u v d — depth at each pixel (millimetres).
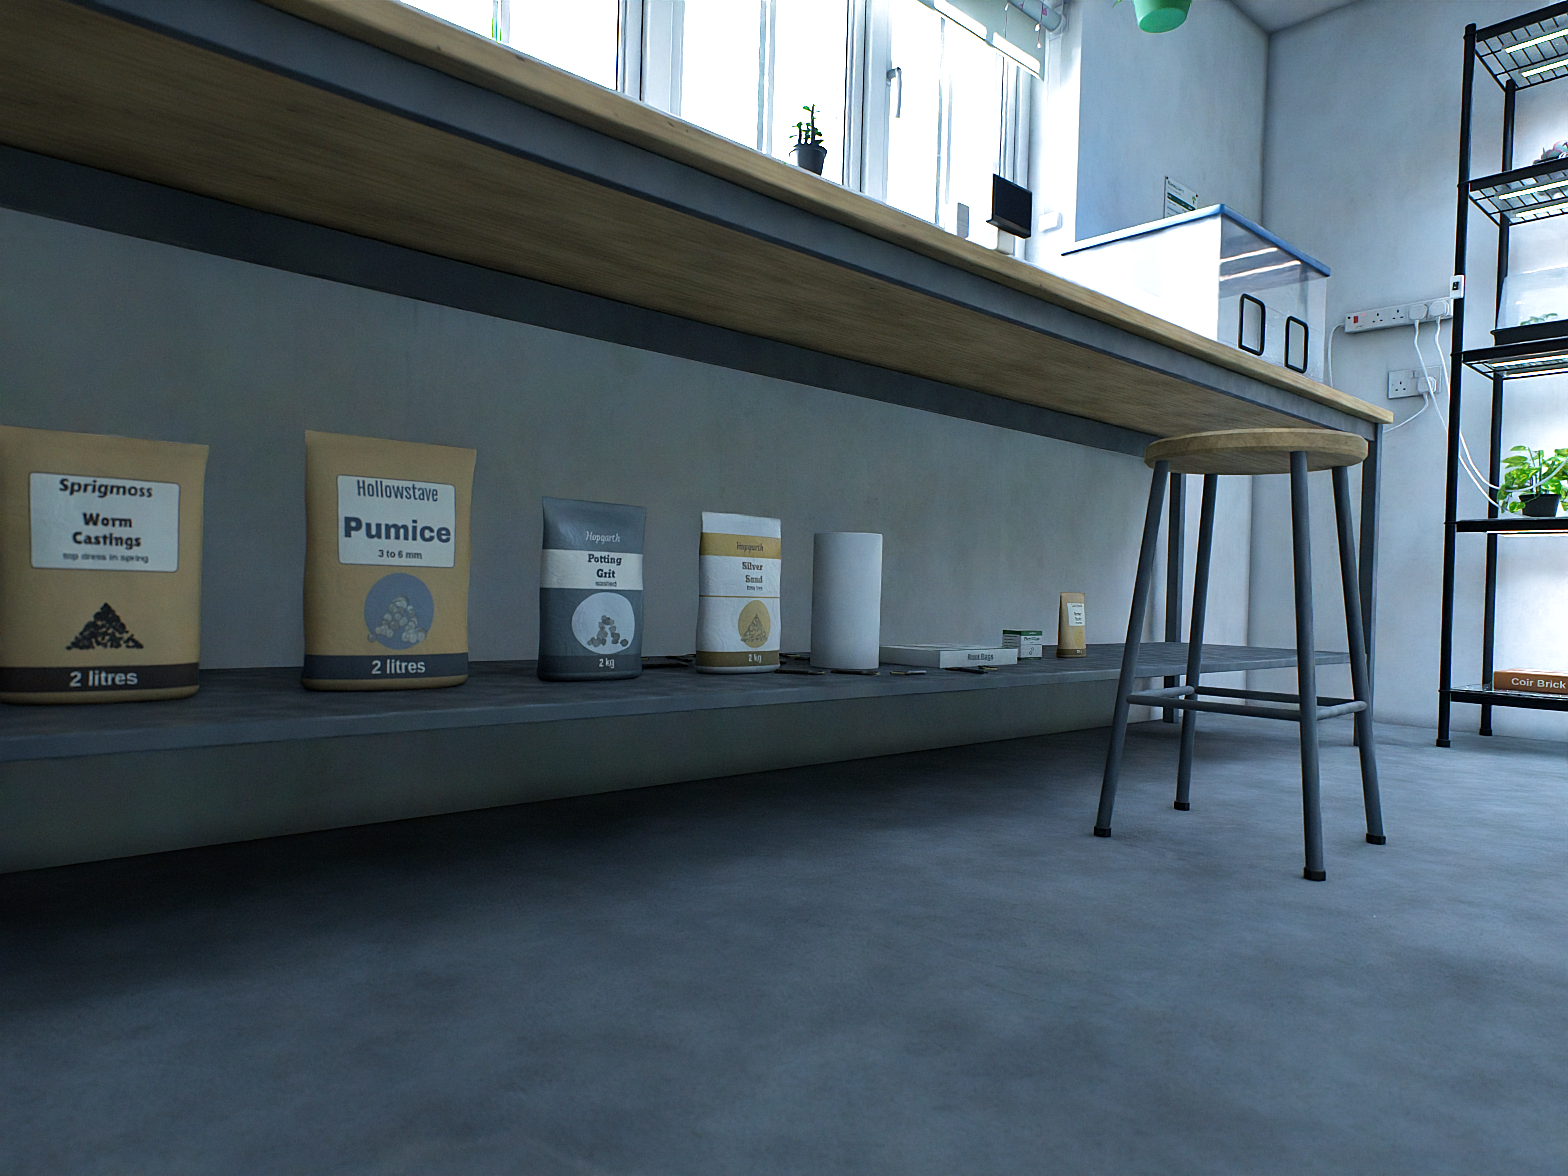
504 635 1702
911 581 2401
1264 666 2290
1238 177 3503
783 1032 867
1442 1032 912
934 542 2455
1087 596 2924
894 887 1300
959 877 1355
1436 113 3242
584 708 1105
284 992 923
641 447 1877
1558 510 2991
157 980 943
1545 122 3035
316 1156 665
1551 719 2995
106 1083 753
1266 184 3626
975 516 2561
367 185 1277
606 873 1326
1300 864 1480
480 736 1677
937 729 2480
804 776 2054
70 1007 882
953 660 1772
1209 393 2397
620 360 1842
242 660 1434
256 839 1450
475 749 1672
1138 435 2954
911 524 2396
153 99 1066
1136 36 3025
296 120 1102
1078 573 2889
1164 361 1949
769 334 1957
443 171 1225
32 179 1207
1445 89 3226
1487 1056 867
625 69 2043
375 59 940
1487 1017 949
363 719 946
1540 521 2627
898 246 1430
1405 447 3286
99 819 1326
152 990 921
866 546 1655
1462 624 3162
